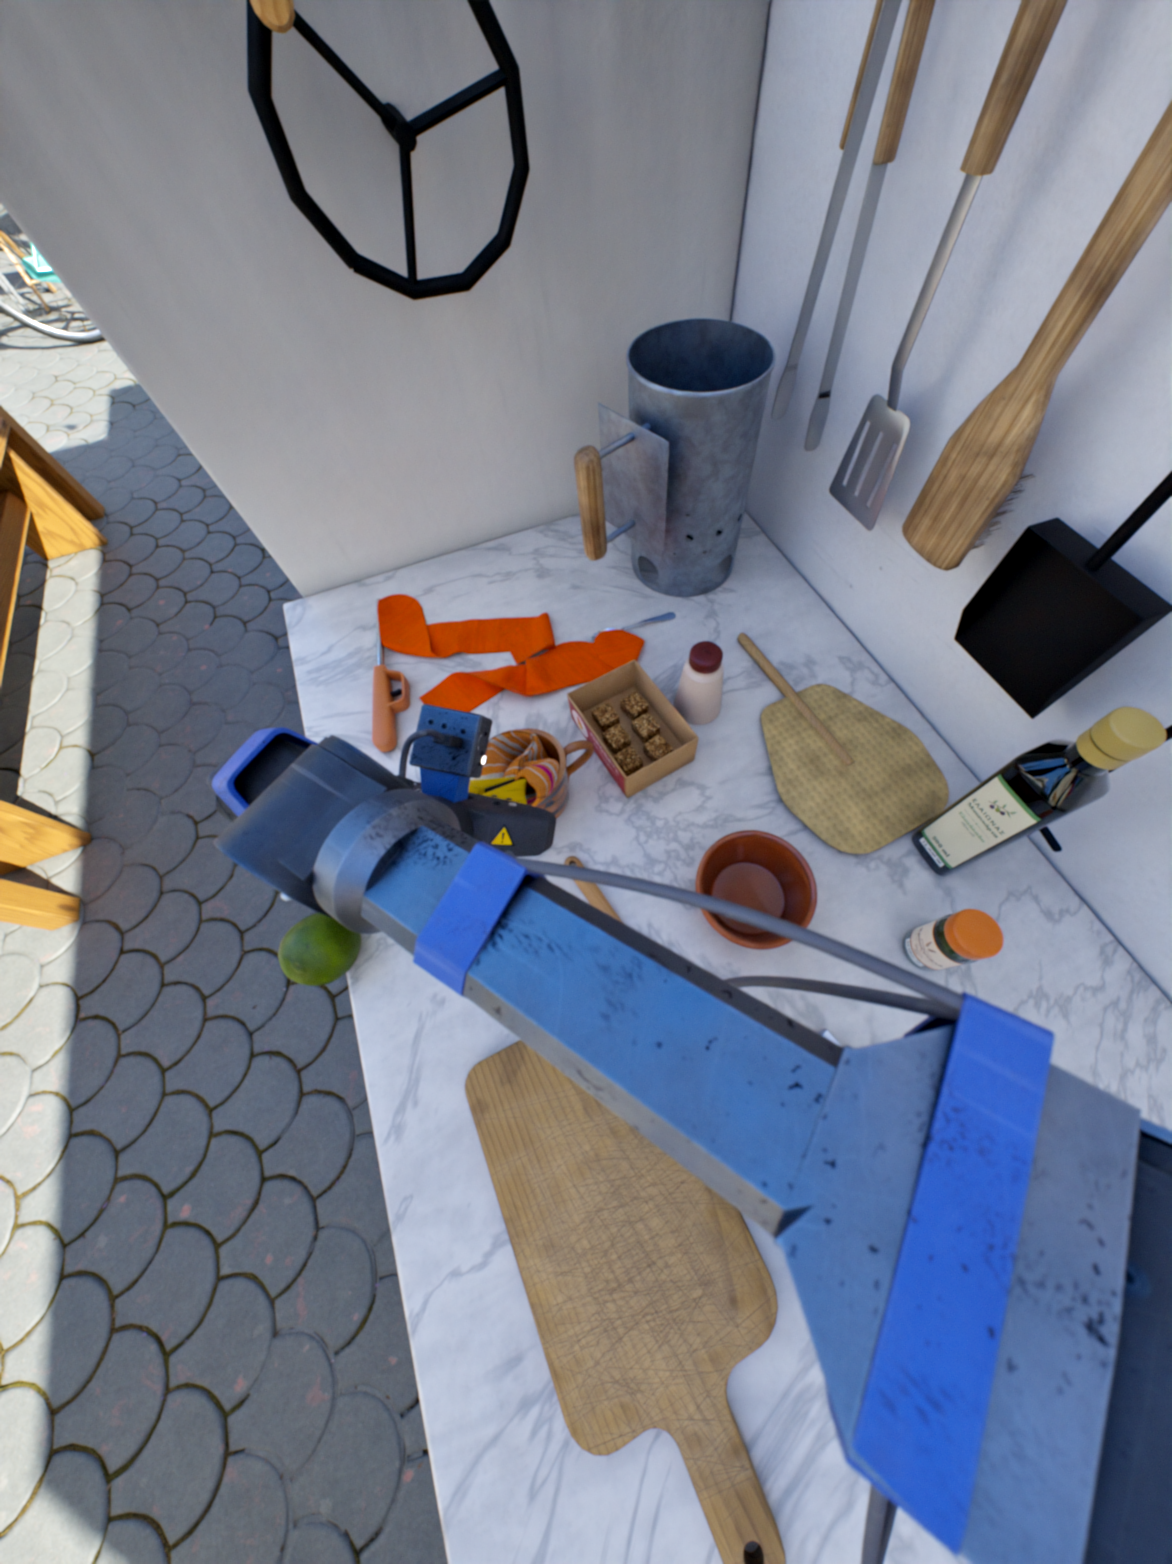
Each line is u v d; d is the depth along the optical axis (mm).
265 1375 1010
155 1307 1061
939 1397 91
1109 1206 101
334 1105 1218
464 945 157
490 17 410
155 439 2549
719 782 633
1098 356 381
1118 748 357
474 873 166
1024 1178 103
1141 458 380
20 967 1385
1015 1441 88
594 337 677
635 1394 382
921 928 508
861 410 588
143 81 407
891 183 468
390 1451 959
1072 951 531
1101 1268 97
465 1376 400
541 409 722
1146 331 353
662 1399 381
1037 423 386
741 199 620
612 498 673
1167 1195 104
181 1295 1069
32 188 425
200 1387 1006
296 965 483
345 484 700
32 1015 1329
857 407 592
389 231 525
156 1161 1176
